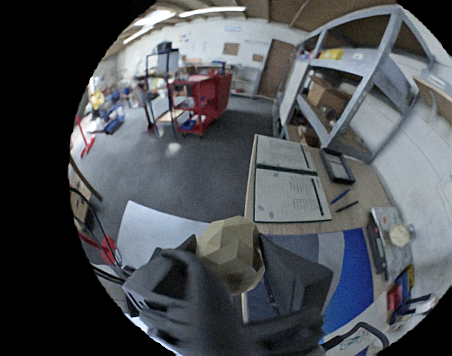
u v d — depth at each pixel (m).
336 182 0.420
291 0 0.576
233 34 1.802
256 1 0.673
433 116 0.205
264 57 2.487
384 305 0.121
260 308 0.133
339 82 0.989
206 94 1.512
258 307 0.134
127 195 0.686
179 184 1.067
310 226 0.284
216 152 1.514
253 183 0.319
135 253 0.116
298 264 0.060
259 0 0.640
